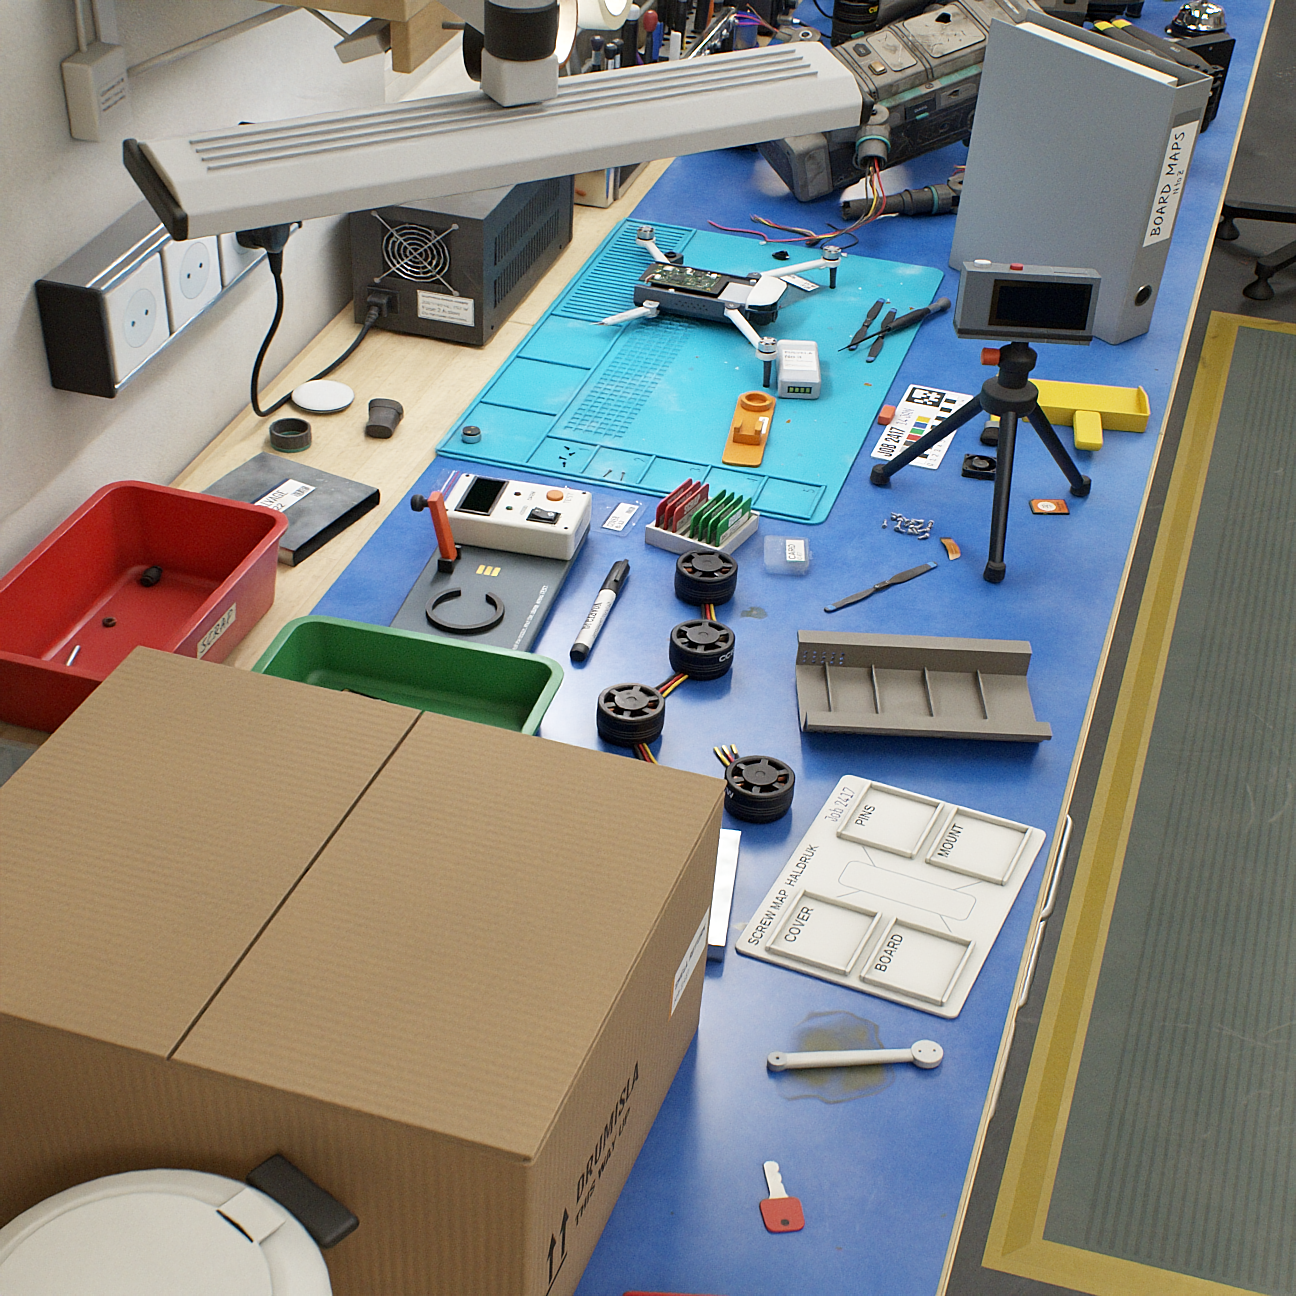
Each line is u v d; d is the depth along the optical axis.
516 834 1.138
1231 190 4.177
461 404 1.953
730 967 1.376
